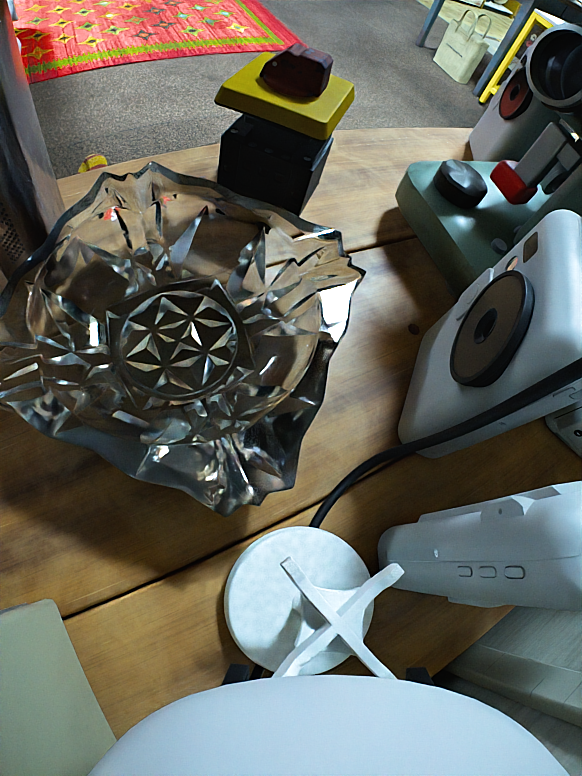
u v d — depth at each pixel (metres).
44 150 0.161
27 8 1.512
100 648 0.144
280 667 0.108
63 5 1.569
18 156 0.132
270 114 0.183
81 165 1.102
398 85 1.794
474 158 0.335
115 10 1.611
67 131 1.179
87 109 1.243
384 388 0.223
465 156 0.345
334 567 0.169
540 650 0.160
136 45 1.480
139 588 0.162
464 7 3.091
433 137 0.344
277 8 1.952
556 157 0.183
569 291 0.113
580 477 0.233
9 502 0.157
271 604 0.157
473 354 0.147
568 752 0.094
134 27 1.554
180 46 1.534
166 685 0.144
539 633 0.174
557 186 0.228
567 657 0.142
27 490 0.161
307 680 0.050
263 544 0.166
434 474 0.210
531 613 0.197
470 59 1.874
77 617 0.147
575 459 0.238
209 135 1.302
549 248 0.128
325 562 0.169
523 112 0.261
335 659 0.153
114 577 0.157
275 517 0.184
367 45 1.951
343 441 0.206
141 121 1.266
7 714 0.073
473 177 0.227
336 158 0.293
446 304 0.258
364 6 2.303
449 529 0.130
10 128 0.120
